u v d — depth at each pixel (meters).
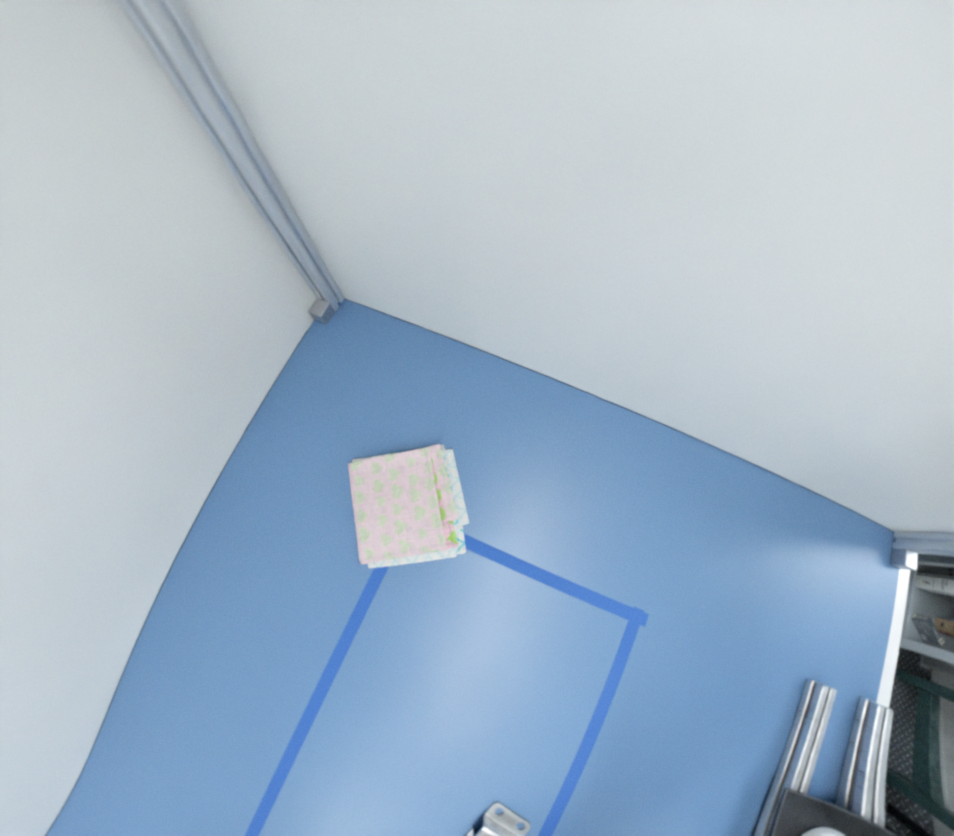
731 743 0.372
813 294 0.205
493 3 0.136
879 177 0.125
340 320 0.543
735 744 0.371
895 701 1.075
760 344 0.271
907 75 0.096
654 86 0.145
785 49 0.105
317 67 0.200
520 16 0.138
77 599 0.308
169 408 0.356
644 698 0.393
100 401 0.278
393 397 0.506
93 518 0.306
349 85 0.208
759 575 0.431
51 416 0.239
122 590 0.368
